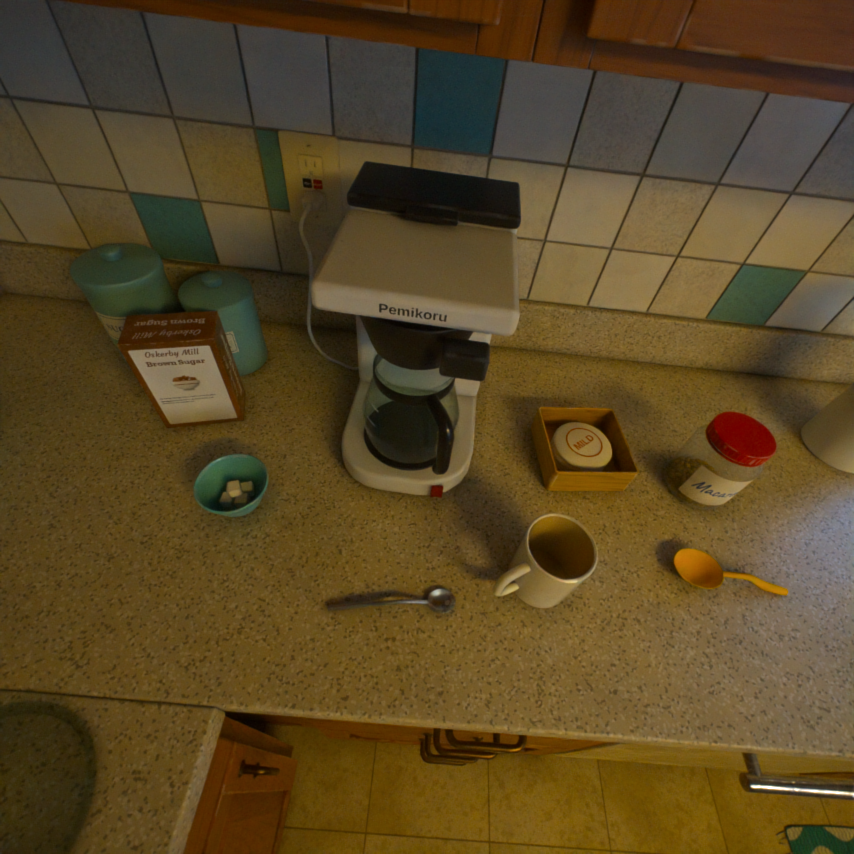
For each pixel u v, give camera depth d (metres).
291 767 0.977
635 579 0.566
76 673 0.450
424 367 0.463
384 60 0.530
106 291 0.605
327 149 0.604
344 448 0.608
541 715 0.461
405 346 0.428
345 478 0.625
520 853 1.061
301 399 0.713
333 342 0.808
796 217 0.639
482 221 0.470
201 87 0.563
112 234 0.726
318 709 0.448
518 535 0.592
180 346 0.549
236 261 0.750
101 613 0.487
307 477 0.621
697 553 0.582
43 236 0.737
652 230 0.666
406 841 1.057
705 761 0.968
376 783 1.122
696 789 1.169
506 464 0.666
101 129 0.610
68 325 0.776
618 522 0.618
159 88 0.567
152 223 0.707
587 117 0.561
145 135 0.610
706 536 0.616
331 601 0.517
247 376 0.735
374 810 1.088
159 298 0.656
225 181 0.650
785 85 0.295
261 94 0.565
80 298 0.813
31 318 0.779
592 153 0.592
